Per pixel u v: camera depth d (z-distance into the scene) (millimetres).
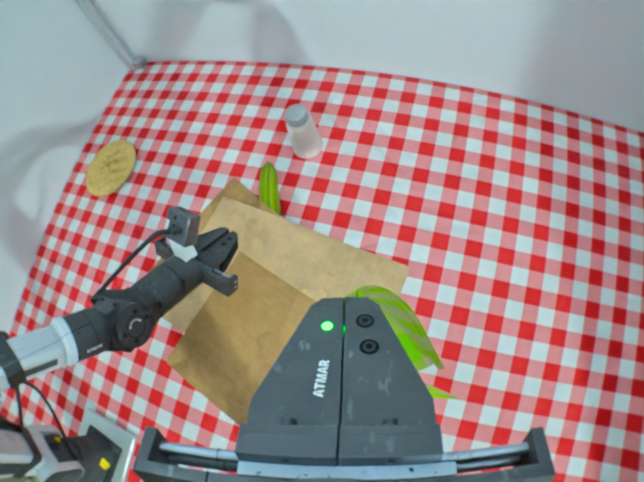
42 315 749
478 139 701
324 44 760
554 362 548
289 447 124
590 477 471
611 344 534
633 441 475
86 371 684
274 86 830
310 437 126
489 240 635
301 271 669
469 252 635
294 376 156
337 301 189
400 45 702
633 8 445
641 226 585
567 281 586
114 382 667
